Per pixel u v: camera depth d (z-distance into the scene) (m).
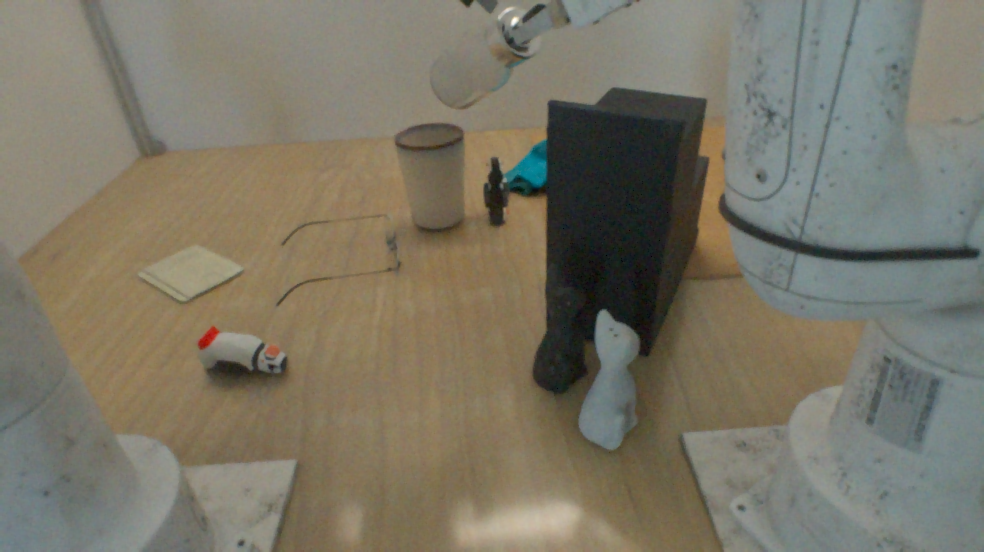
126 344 0.616
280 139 1.091
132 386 0.562
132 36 0.981
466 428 0.500
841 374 0.532
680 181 0.485
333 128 1.084
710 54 1.044
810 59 0.191
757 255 0.238
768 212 0.224
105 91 0.984
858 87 0.185
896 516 0.321
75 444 0.305
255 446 0.494
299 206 0.870
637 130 0.445
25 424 0.279
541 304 0.641
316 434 0.502
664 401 0.515
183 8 0.962
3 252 0.268
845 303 0.227
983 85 0.706
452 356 0.577
